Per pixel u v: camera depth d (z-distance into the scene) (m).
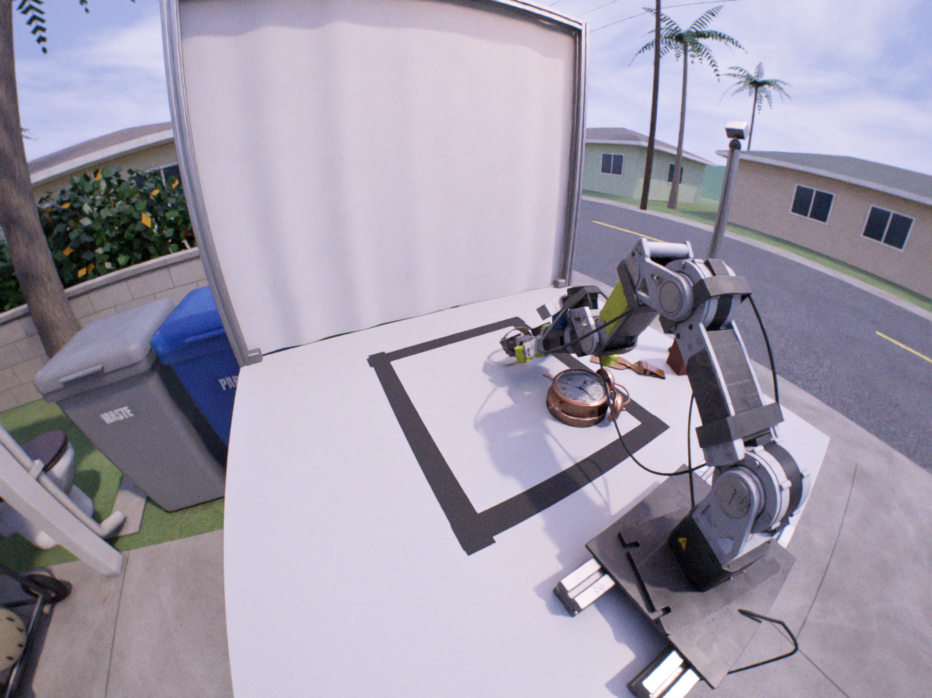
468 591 0.303
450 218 0.805
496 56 0.636
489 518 0.387
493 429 0.527
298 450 0.478
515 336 0.608
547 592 0.297
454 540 0.360
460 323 0.849
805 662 0.482
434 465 0.464
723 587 0.225
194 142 0.449
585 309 0.477
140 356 0.736
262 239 0.616
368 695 0.201
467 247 0.871
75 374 0.601
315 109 0.539
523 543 0.354
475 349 0.740
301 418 0.543
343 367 0.682
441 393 0.609
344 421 0.541
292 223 0.628
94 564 0.675
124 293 1.778
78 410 0.662
